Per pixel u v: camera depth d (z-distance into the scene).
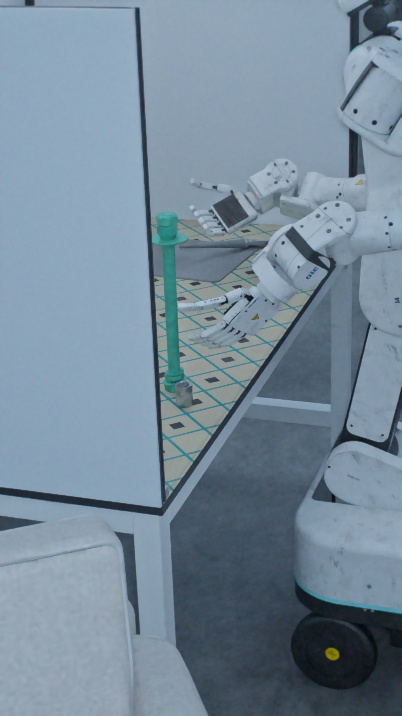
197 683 2.836
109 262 1.940
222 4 3.283
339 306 3.435
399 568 2.611
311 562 2.693
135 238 1.911
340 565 2.653
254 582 3.198
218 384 2.519
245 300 2.348
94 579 1.695
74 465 2.101
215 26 3.310
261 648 2.946
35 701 1.689
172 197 3.528
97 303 1.973
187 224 3.498
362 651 2.732
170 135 3.461
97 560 1.694
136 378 2.002
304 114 3.325
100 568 1.695
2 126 1.909
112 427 2.050
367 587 2.649
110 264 1.941
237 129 3.397
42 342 2.031
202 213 3.015
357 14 3.169
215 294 2.986
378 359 2.674
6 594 1.666
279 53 3.285
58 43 1.833
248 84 3.341
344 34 3.216
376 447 2.756
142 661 1.894
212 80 3.367
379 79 2.239
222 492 3.624
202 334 2.391
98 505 2.124
